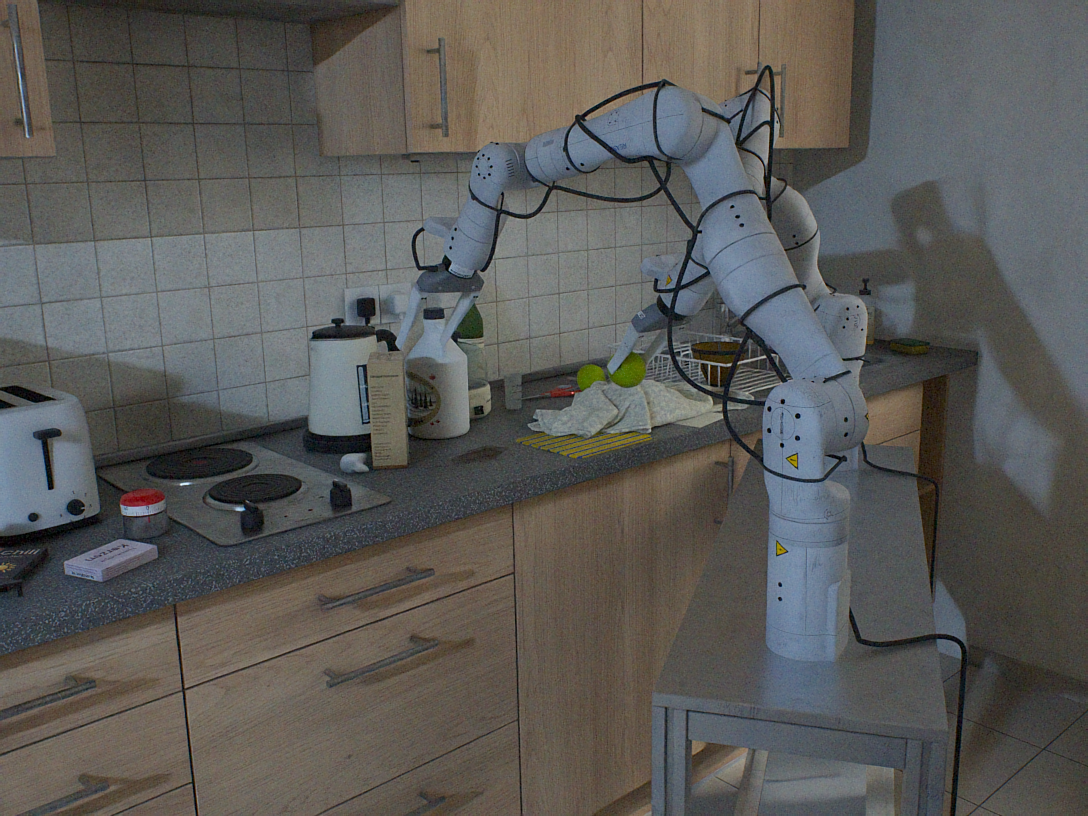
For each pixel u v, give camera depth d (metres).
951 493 2.942
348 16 1.932
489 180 1.527
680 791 1.183
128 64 1.817
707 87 2.352
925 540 3.002
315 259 2.119
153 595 1.350
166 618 1.409
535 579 1.869
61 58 1.744
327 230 2.127
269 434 2.087
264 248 2.040
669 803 1.198
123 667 1.379
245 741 1.520
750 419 2.164
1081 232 2.569
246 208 2.003
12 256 1.740
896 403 2.636
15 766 1.304
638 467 2.010
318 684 1.590
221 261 1.986
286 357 2.109
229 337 2.020
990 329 2.780
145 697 1.406
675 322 1.710
